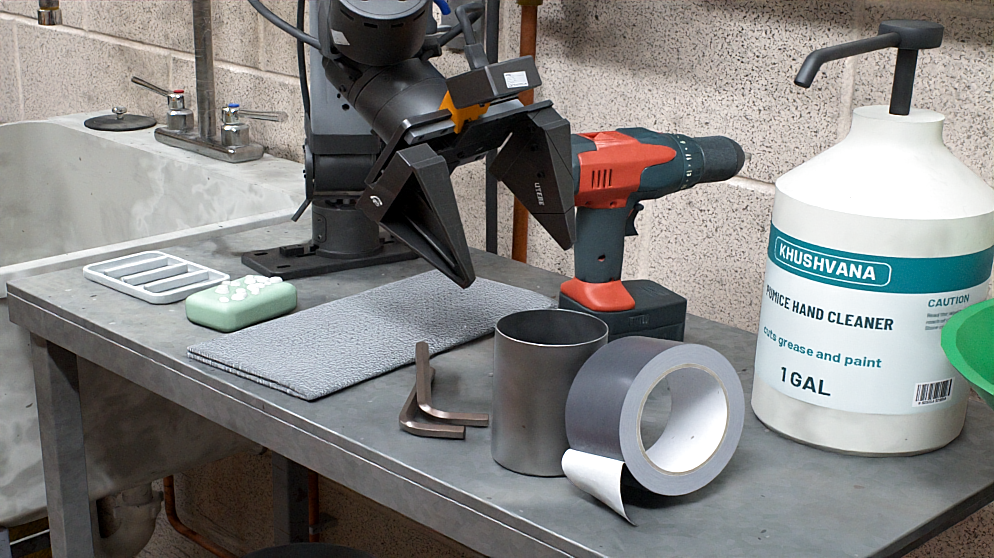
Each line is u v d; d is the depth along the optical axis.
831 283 0.989
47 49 2.176
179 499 2.259
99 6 2.045
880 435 1.019
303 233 1.520
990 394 0.817
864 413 1.014
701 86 1.364
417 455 1.012
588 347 0.953
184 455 1.619
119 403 1.530
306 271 1.380
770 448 1.039
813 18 1.263
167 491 2.203
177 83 1.962
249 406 1.114
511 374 0.963
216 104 1.912
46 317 1.308
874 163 0.983
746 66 1.324
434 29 1.504
